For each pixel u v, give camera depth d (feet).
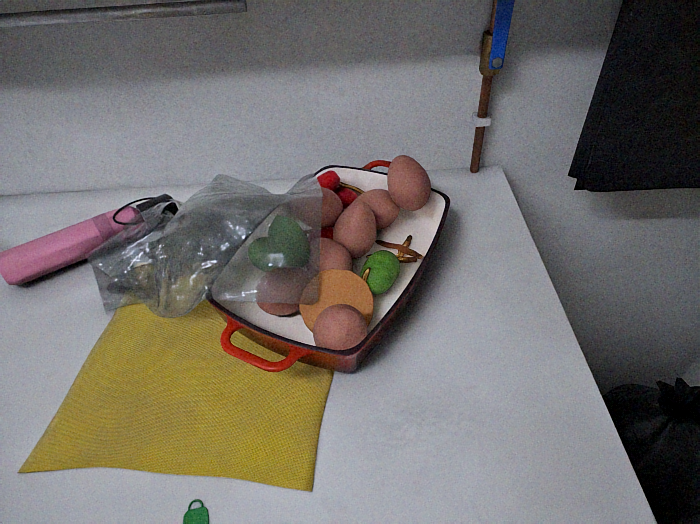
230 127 2.602
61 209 2.712
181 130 2.605
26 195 2.823
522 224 2.438
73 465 1.678
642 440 3.563
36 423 1.801
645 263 3.418
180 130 2.605
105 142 2.639
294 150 2.711
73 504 1.591
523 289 2.140
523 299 2.101
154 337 2.050
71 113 2.519
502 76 2.458
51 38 2.264
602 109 2.304
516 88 2.504
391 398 1.802
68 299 2.231
